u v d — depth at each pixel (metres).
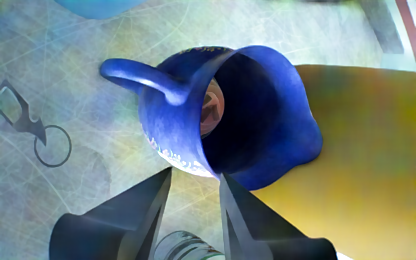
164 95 0.191
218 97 0.239
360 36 0.510
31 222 0.212
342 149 0.229
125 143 0.262
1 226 0.192
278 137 0.236
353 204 0.210
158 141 0.205
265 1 0.339
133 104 0.261
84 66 0.227
